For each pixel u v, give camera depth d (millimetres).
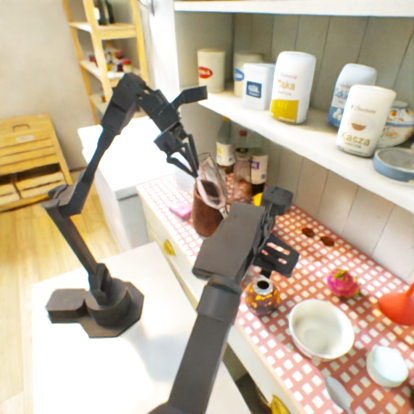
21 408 1298
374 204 826
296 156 1039
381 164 534
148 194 1201
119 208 1320
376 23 669
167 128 540
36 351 792
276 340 680
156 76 2018
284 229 1013
